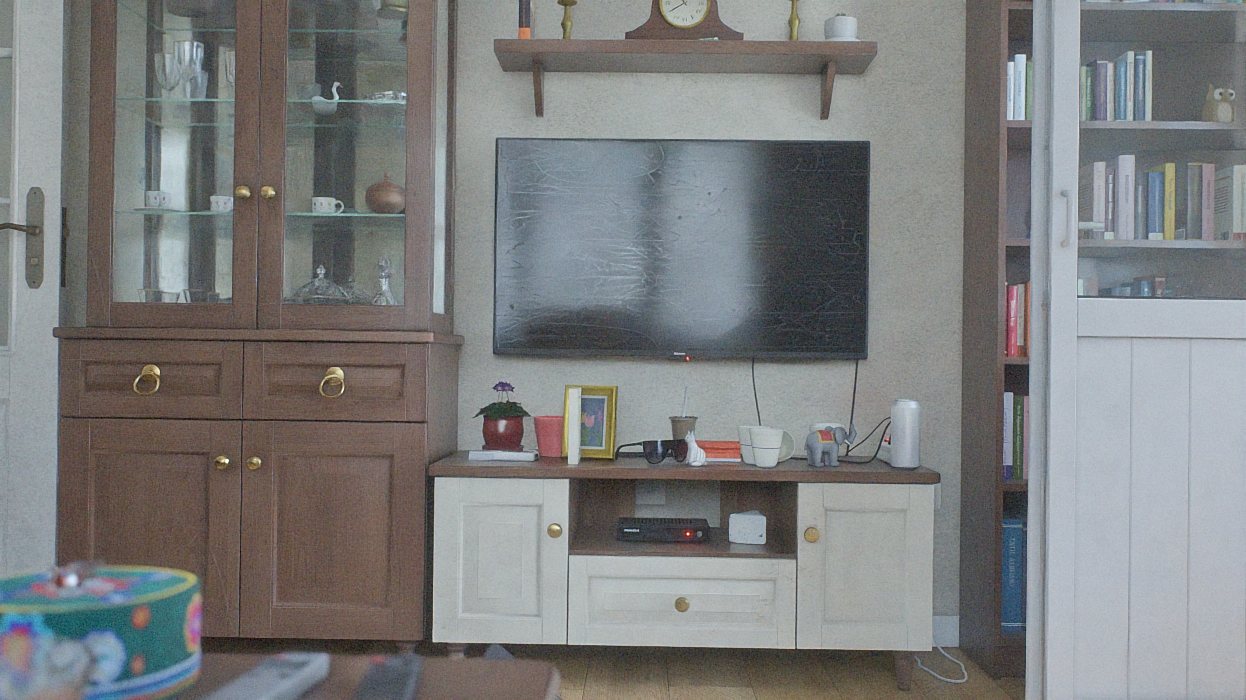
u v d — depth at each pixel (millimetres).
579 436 2730
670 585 2593
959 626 3018
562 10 3068
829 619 2587
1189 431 2289
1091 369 2288
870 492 2579
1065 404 2271
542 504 2595
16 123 2754
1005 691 2626
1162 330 2276
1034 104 2321
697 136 3059
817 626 2580
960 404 3041
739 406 3053
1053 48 2276
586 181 2972
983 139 2857
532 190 2974
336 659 1095
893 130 3049
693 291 2965
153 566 2626
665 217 2967
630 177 2969
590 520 2991
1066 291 2272
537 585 2601
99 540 2634
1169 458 2289
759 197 2962
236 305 2714
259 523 2621
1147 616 2287
